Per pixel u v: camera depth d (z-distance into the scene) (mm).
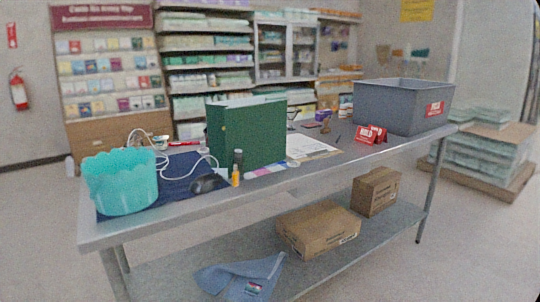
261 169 907
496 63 3554
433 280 1443
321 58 4895
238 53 3993
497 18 3375
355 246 1385
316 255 1315
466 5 3704
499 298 1252
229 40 3502
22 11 2481
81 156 2891
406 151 3467
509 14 3209
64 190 2484
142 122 3178
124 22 3037
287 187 833
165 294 1097
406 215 1640
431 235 1833
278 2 4169
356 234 1449
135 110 3119
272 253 1347
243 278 1188
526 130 2495
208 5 3212
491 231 1821
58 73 2730
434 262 1579
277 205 2256
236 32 3733
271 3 4111
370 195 1573
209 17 3600
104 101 2945
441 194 2381
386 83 1588
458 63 4036
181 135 3426
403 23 4451
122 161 766
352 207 1709
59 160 3169
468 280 1413
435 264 1562
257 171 891
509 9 3186
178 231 1927
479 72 3793
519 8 3050
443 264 1556
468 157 2674
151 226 623
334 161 973
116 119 3006
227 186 793
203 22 3271
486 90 3762
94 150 2952
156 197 721
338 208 1534
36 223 1947
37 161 3025
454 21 3737
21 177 2740
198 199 725
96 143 2943
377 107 1321
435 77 4201
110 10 2913
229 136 795
